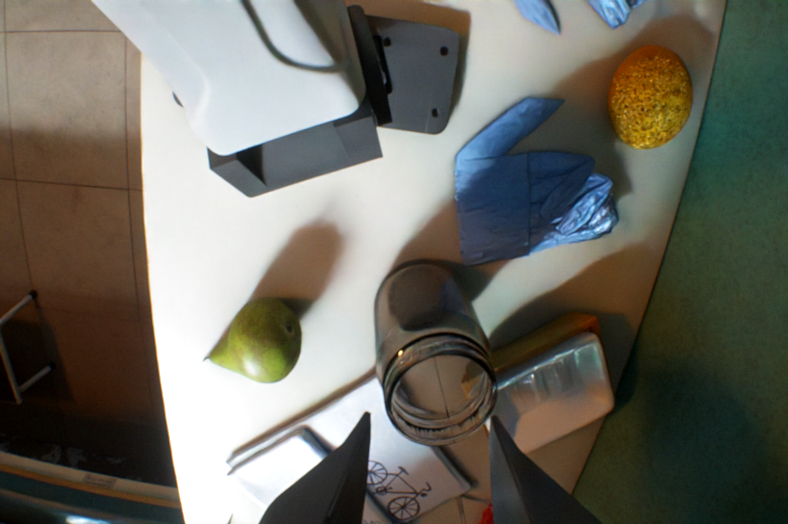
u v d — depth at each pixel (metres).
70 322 1.274
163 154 0.310
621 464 0.400
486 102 0.315
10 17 0.940
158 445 1.472
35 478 0.678
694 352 0.325
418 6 0.288
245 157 0.170
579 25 0.298
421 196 0.337
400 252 0.352
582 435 0.441
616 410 0.423
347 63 0.138
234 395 0.390
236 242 0.339
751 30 0.275
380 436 0.403
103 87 1.040
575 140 0.329
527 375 0.343
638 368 0.397
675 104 0.287
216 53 0.106
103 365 1.338
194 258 0.340
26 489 0.652
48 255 1.189
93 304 1.258
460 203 0.334
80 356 1.321
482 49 0.301
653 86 0.283
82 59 1.007
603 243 0.362
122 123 1.079
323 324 0.369
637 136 0.305
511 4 0.291
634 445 0.385
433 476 0.429
